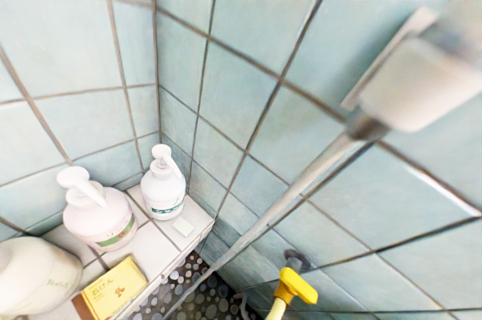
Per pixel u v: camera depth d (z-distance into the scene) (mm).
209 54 189
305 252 264
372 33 107
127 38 200
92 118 227
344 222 194
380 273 199
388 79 66
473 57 52
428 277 164
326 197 192
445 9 53
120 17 181
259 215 288
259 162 232
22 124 169
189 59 210
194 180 368
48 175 223
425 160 123
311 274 285
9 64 137
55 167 227
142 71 242
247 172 251
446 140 110
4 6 113
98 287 233
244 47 162
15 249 165
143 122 303
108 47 190
